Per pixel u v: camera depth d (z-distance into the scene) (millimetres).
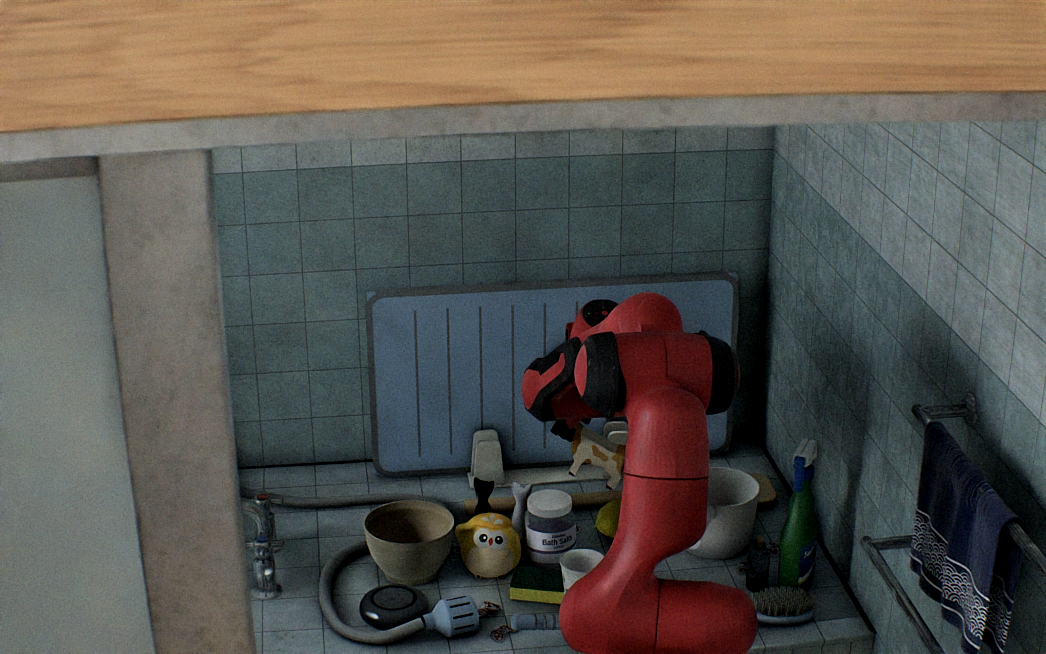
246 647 799
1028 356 2006
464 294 3036
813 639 2633
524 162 3047
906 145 2397
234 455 770
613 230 3128
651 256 3162
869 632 2649
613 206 3109
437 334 3060
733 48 558
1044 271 1943
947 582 2053
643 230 3138
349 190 3016
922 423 2168
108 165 692
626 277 3080
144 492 756
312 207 3017
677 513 1989
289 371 3140
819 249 2865
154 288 718
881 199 2525
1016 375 2046
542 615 2597
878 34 564
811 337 2945
